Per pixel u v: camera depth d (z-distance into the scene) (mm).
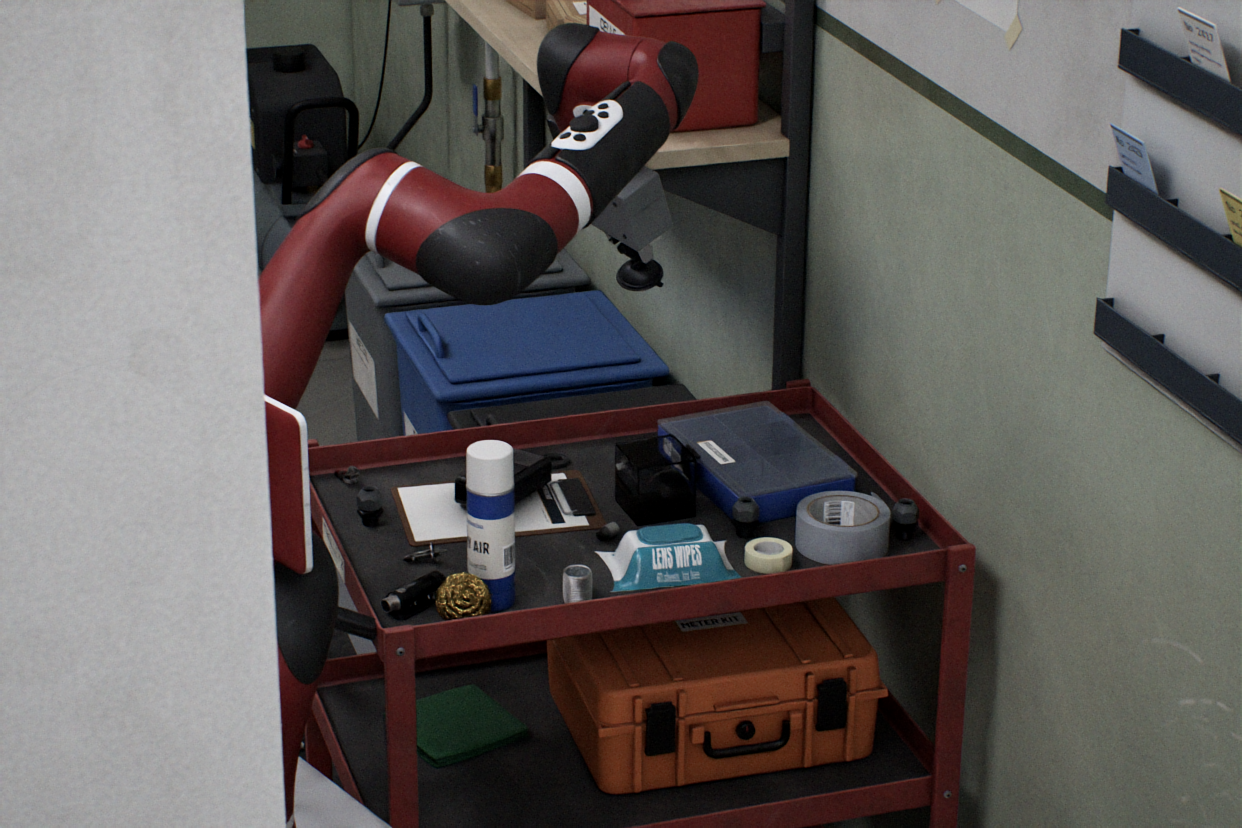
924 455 3094
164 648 1067
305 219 2620
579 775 3057
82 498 1030
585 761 3068
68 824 1085
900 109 3044
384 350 4260
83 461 1024
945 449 3032
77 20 955
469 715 3160
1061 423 2729
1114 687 2683
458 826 2953
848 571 2846
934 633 3129
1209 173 2365
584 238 4414
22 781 1070
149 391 1021
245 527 1057
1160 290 2478
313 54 5708
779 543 2922
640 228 3038
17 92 958
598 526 2999
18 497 1021
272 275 2611
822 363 3387
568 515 3023
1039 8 2668
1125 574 2629
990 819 3032
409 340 4021
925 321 3045
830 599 3168
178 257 1003
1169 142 2429
